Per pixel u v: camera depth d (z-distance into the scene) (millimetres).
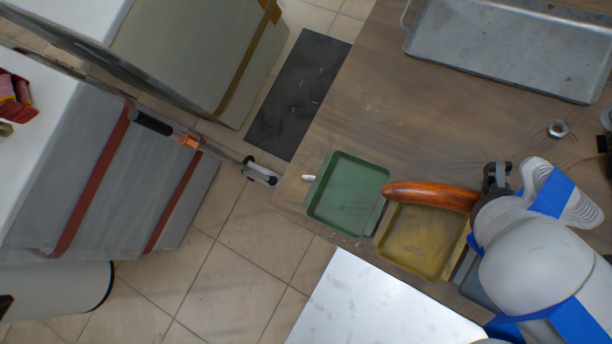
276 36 1840
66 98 1117
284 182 873
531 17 790
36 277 1586
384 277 826
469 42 815
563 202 379
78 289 1775
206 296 1806
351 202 819
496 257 264
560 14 768
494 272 261
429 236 764
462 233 717
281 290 1715
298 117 1844
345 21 1878
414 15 864
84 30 1149
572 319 229
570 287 237
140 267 1932
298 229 1746
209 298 1800
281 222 1774
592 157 716
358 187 821
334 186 836
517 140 757
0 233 1097
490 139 771
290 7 1979
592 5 766
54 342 1987
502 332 280
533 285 241
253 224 1810
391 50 863
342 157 840
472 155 774
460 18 830
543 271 240
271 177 1685
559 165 728
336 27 1885
